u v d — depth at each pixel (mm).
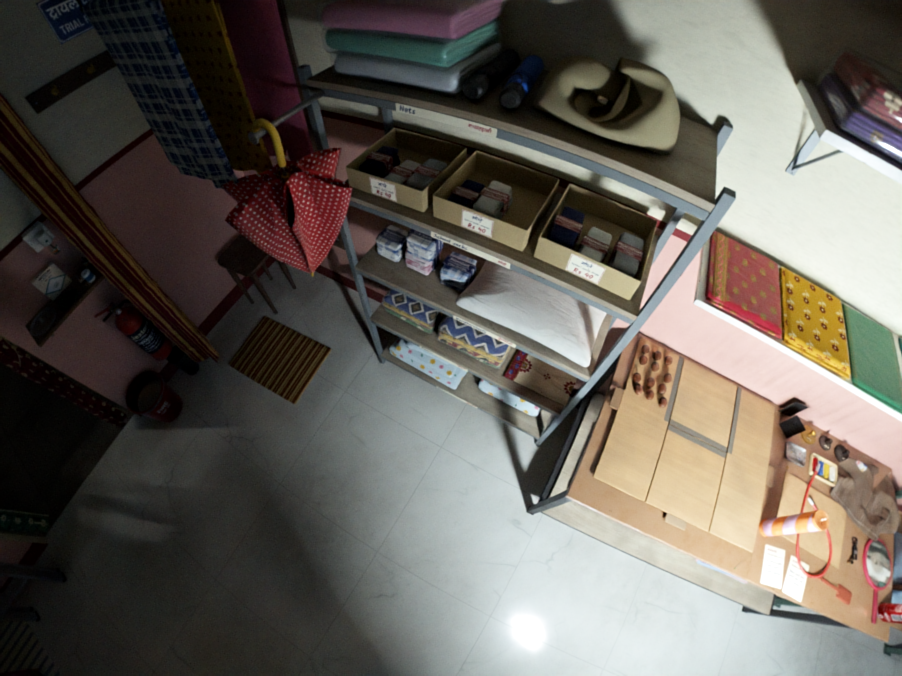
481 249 976
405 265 1403
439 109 694
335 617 1477
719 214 555
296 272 2477
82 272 1223
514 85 643
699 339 1216
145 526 1626
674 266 694
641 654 1358
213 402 2003
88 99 1035
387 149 1095
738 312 738
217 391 2038
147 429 1903
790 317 733
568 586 1545
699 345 1236
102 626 1339
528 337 1249
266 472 1815
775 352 1047
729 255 825
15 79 789
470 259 1321
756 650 1299
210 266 2032
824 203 652
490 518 1720
